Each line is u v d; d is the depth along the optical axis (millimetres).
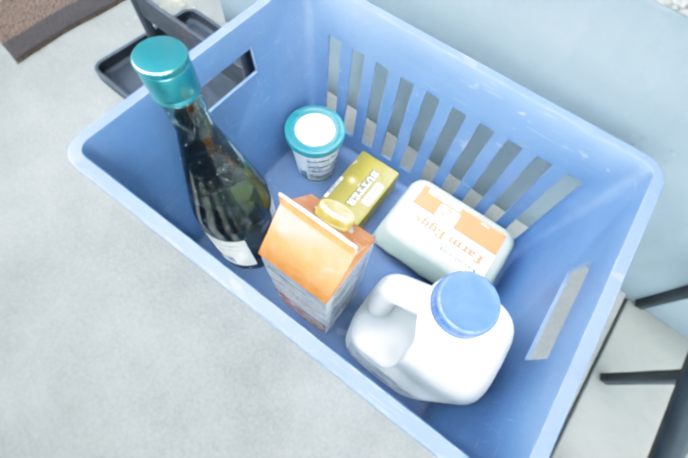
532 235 450
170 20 486
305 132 453
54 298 445
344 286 302
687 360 345
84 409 401
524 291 387
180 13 614
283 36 397
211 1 665
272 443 399
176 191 394
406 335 329
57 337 427
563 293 489
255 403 413
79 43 607
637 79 305
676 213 367
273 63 408
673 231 383
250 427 404
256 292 243
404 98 499
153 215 259
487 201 454
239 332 443
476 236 431
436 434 216
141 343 431
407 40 358
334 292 276
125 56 584
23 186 500
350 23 384
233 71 474
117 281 457
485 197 451
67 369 415
